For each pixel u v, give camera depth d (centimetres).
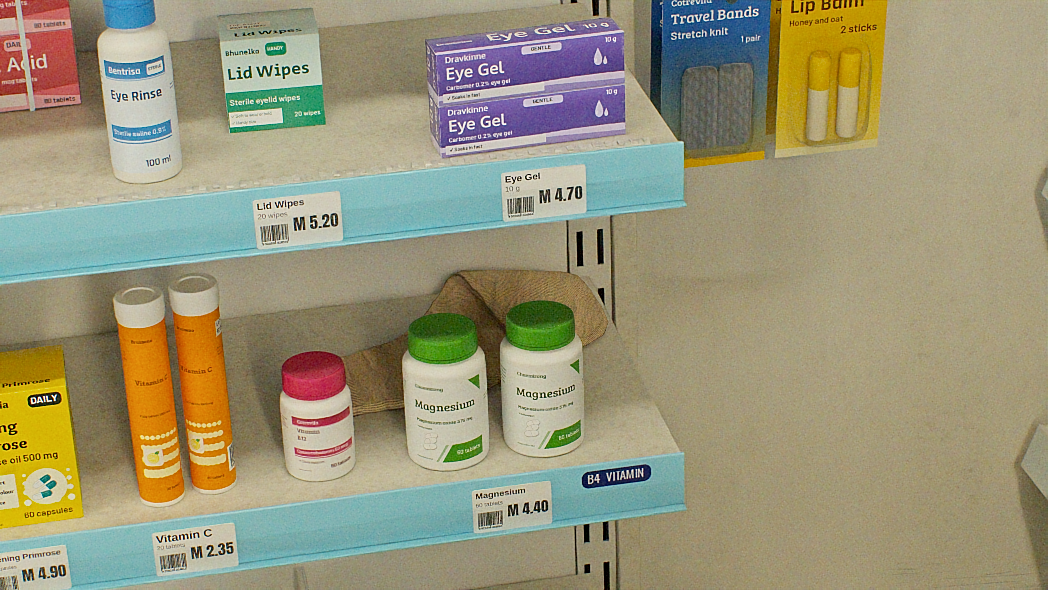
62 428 140.8
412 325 145.9
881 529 192.3
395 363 159.2
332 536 145.0
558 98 138.1
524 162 136.2
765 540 190.5
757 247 178.0
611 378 157.9
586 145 138.4
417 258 169.7
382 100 146.9
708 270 178.1
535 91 137.5
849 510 190.8
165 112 134.6
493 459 148.6
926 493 191.6
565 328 145.4
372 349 161.2
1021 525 195.0
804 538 191.2
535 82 137.3
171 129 135.4
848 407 186.3
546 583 183.4
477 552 182.1
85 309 166.2
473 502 145.8
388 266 169.5
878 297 182.2
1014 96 176.7
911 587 195.6
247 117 142.4
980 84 175.6
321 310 168.9
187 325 140.2
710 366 182.0
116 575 143.2
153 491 144.0
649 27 168.1
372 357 160.1
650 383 181.6
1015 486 193.1
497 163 135.9
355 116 144.6
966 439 190.0
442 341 143.8
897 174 177.7
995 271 183.3
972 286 183.5
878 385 185.9
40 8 144.6
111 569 142.9
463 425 145.9
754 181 175.5
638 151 137.4
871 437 188.0
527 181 136.6
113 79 133.1
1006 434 190.6
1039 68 176.0
